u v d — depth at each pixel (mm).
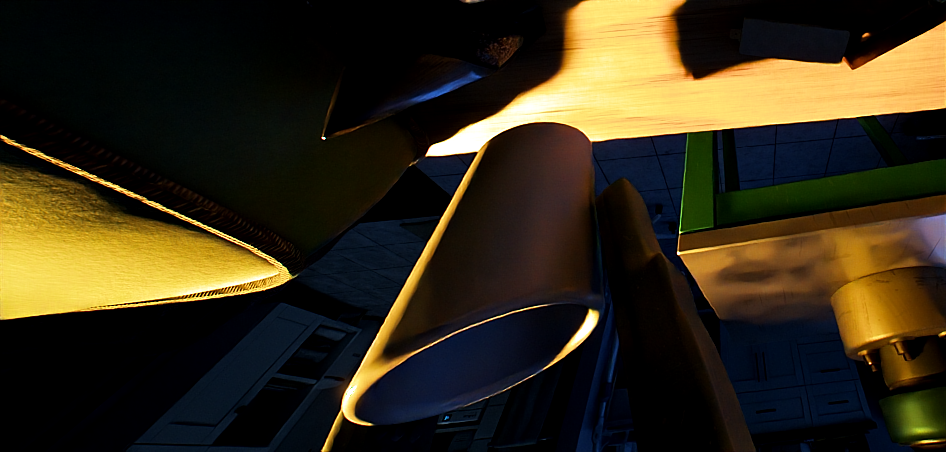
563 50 129
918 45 142
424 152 143
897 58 146
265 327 1736
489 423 1974
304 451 1918
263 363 1722
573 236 74
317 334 2005
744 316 332
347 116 72
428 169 1342
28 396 2238
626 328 56
